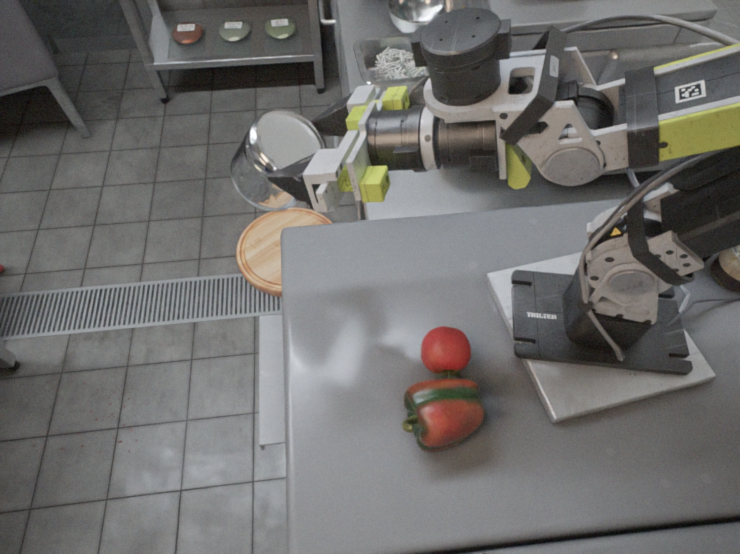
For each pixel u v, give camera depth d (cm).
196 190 210.1
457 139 46.7
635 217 52.3
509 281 71.8
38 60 193.2
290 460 60.6
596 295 57.7
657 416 63.6
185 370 168.4
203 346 173.0
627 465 60.4
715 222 46.1
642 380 64.2
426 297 72.4
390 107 53.3
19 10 179.3
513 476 59.7
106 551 140.6
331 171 45.3
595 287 57.7
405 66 111.6
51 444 155.7
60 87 205.4
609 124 44.7
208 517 145.0
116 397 163.4
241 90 243.8
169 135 227.1
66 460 153.2
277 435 64.8
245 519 144.8
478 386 60.1
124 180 212.8
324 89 244.6
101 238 196.8
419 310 71.3
